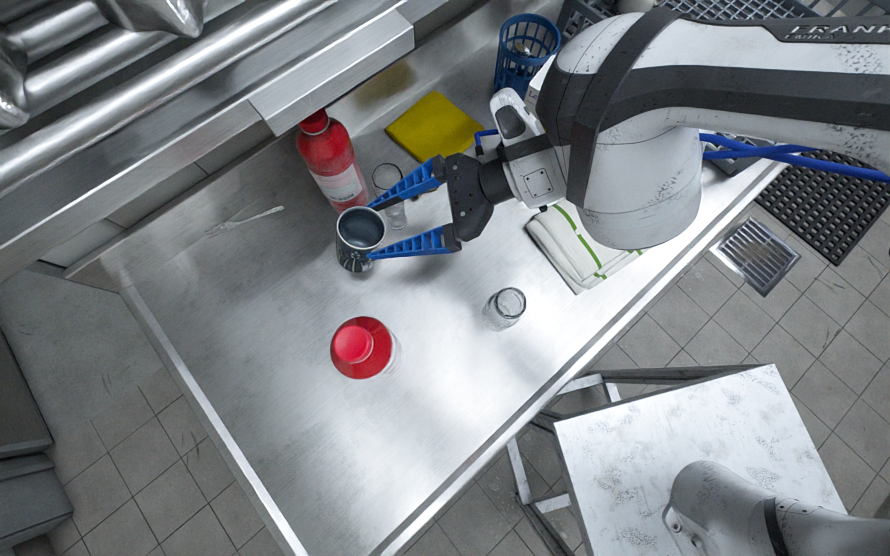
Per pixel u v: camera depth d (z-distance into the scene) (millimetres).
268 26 202
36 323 1488
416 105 744
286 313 633
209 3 206
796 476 638
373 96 693
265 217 684
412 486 559
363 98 679
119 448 1361
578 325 634
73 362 1447
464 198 417
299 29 262
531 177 362
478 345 622
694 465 633
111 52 193
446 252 437
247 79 249
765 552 464
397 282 652
